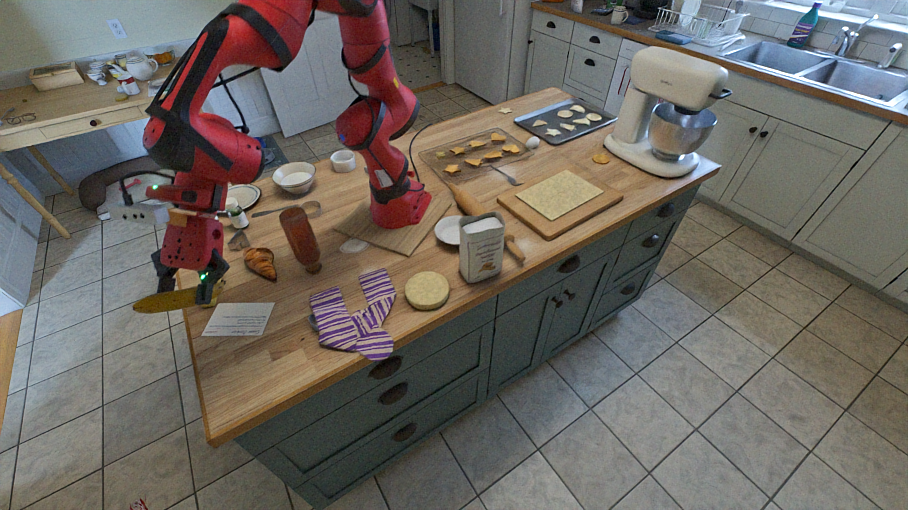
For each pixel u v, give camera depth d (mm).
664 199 1335
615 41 2724
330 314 965
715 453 1591
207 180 721
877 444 1602
